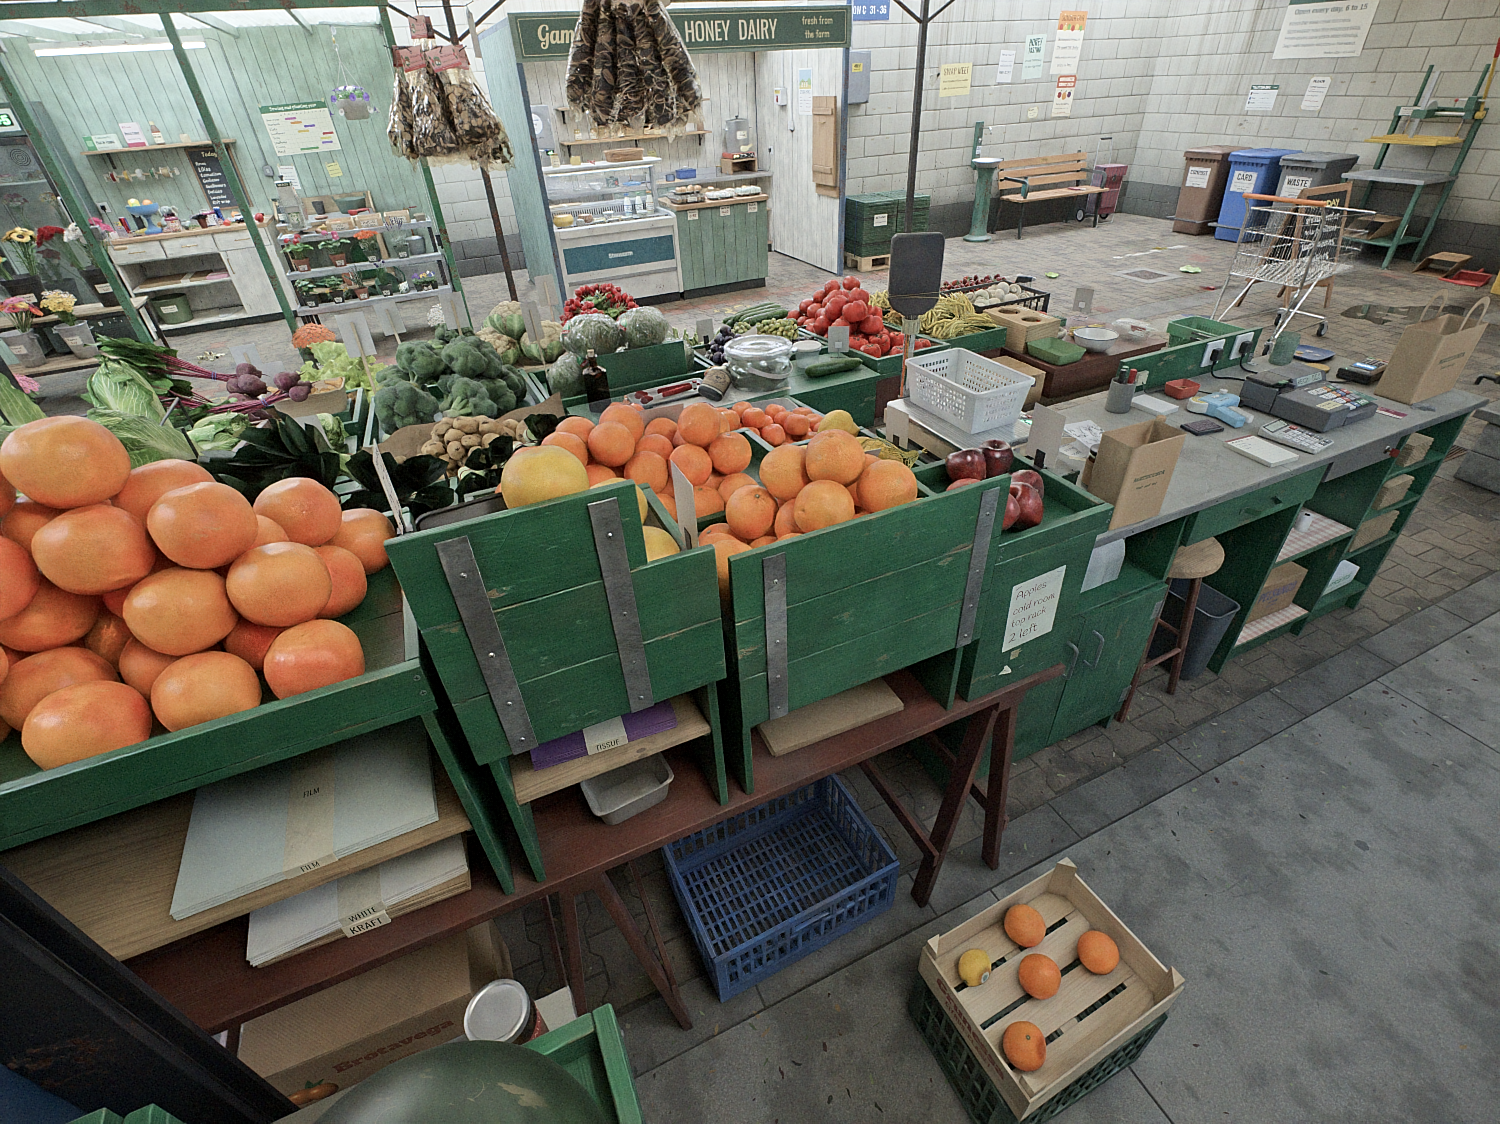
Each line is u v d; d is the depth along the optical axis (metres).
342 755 1.030
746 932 1.775
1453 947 1.653
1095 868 1.868
